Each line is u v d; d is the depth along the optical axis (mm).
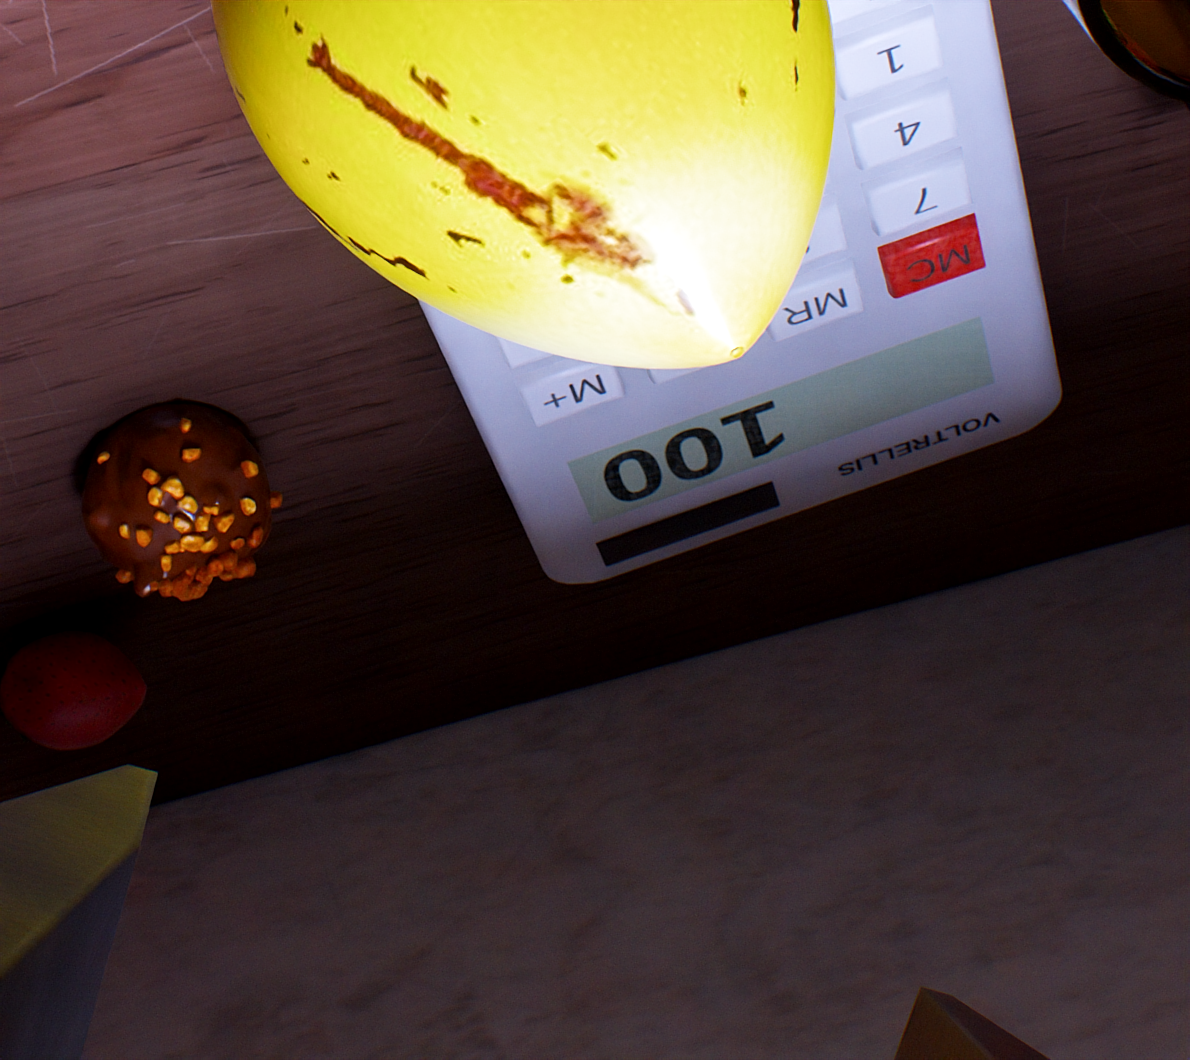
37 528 457
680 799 524
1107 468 521
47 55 374
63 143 388
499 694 533
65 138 387
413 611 503
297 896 523
